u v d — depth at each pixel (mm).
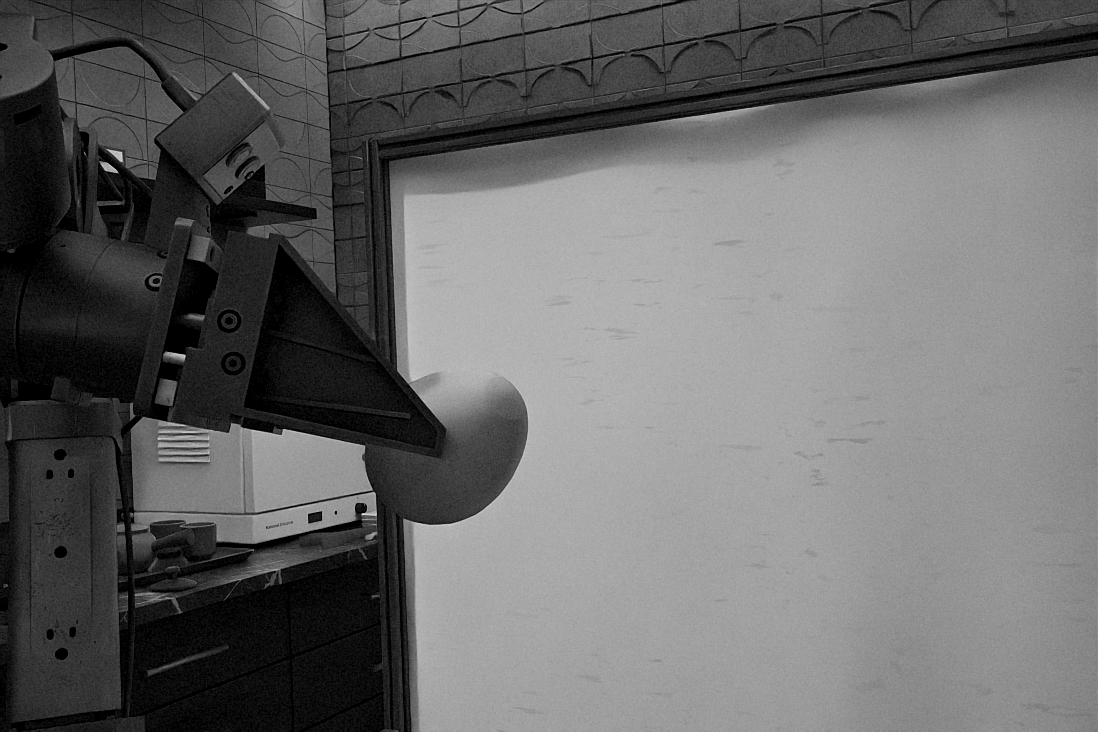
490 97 3004
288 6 3110
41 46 388
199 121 425
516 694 1080
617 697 1026
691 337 994
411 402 405
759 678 973
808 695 944
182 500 2414
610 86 2839
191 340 420
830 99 928
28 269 406
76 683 640
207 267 405
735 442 980
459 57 3048
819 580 936
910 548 908
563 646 1054
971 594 893
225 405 378
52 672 639
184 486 2411
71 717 1679
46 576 654
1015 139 866
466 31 3031
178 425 2411
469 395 412
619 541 1021
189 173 423
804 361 942
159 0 2683
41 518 663
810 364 938
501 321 1081
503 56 2983
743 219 973
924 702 907
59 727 629
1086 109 847
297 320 405
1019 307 866
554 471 1055
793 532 951
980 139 880
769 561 966
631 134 1011
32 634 643
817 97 923
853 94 920
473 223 1093
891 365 911
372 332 1108
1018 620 872
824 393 931
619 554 1021
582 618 1044
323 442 2532
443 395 414
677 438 998
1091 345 847
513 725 1082
